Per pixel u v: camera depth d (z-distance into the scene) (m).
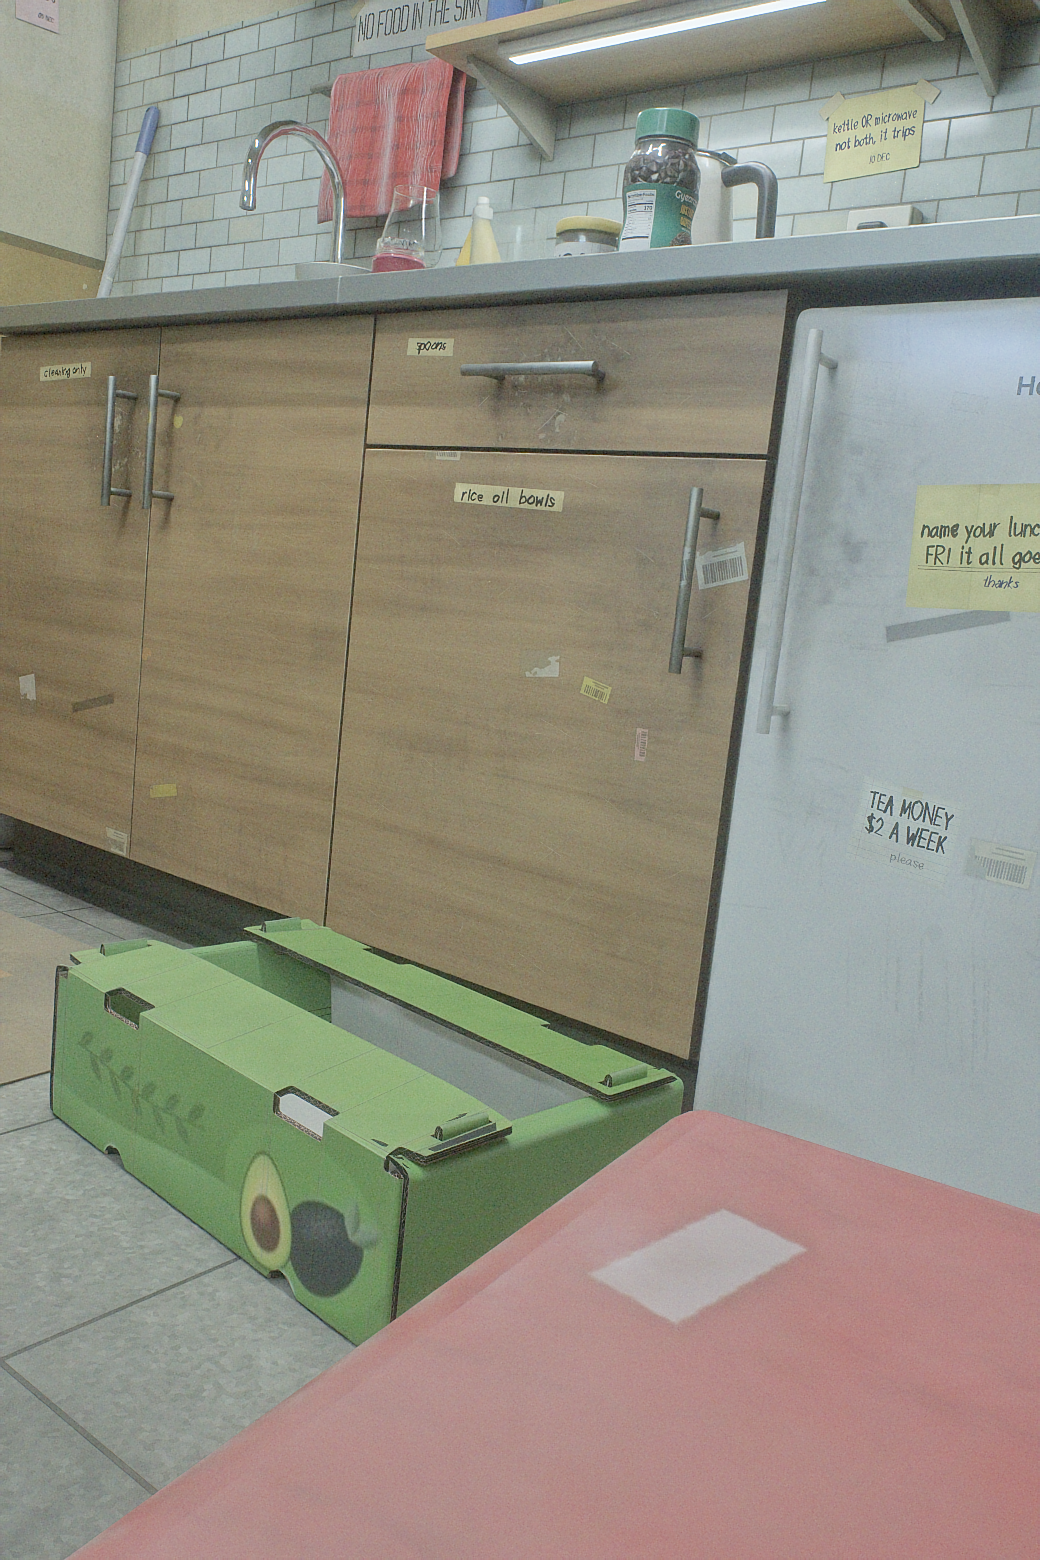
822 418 1.125
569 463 1.308
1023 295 1.106
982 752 1.054
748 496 1.185
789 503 1.101
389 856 1.497
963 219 1.603
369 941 1.526
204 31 2.475
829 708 1.136
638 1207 0.225
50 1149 1.144
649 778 1.269
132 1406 0.816
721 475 1.201
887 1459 0.165
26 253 2.577
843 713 1.128
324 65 2.279
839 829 1.136
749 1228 0.222
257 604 1.618
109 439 1.725
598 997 1.321
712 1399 0.173
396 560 1.465
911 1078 1.107
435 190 2.059
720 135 1.804
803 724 1.152
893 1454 0.166
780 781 1.169
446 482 1.412
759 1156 0.251
